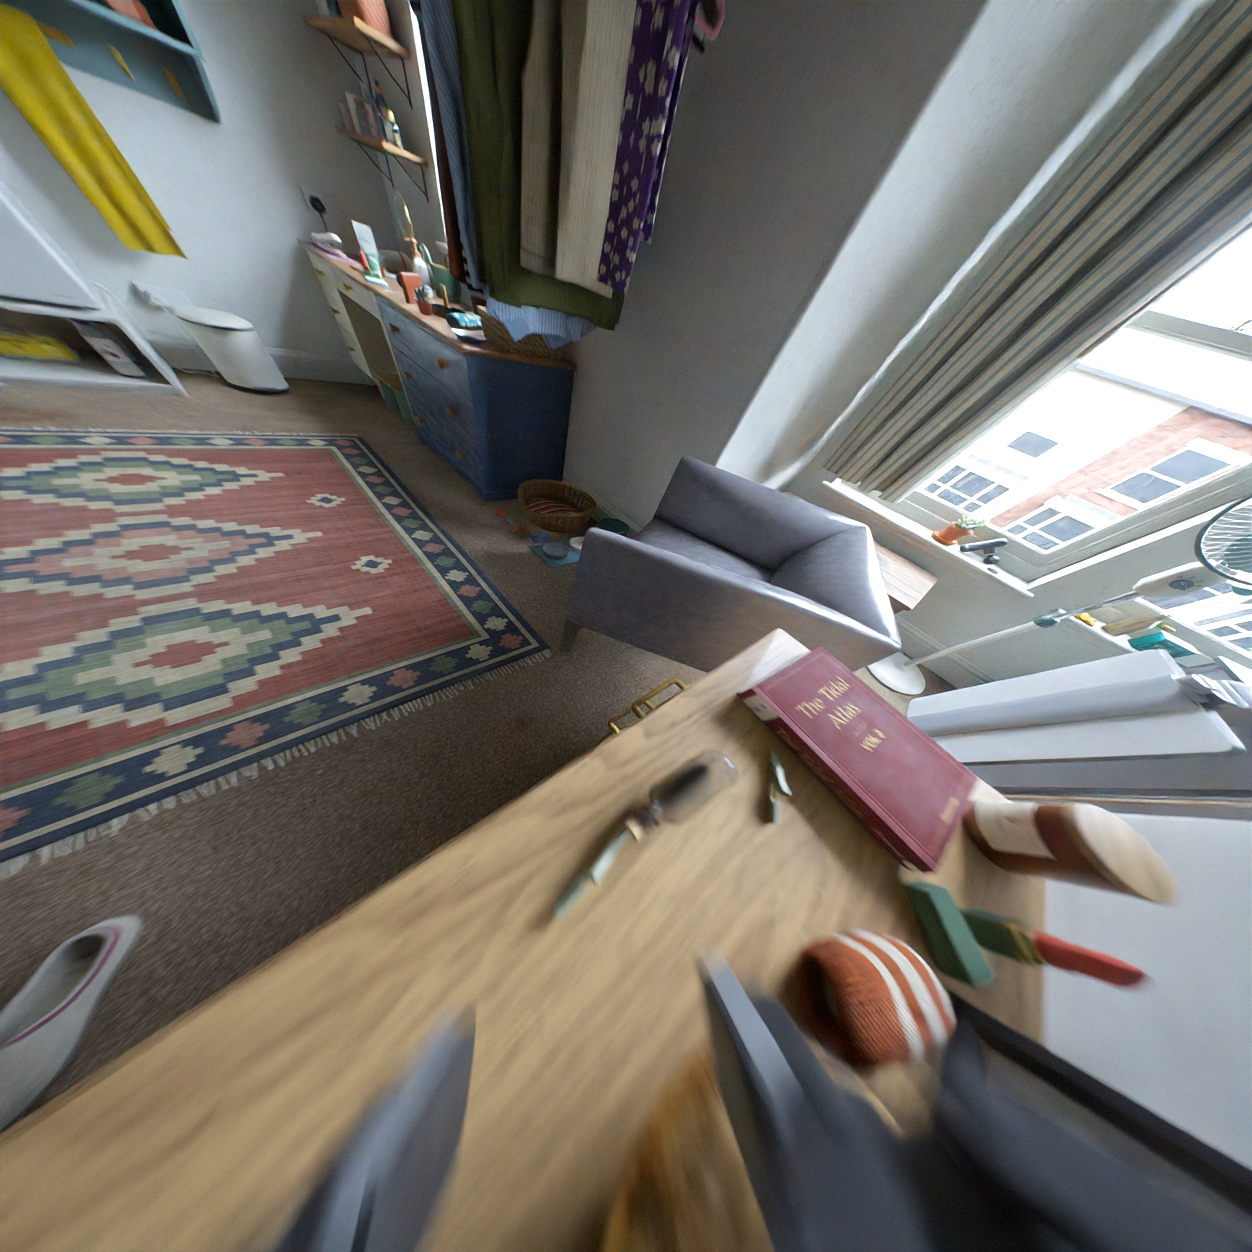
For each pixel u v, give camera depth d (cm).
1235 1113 18.4
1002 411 102.0
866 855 28.2
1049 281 83.6
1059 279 83.1
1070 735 65.2
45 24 102.5
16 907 53.2
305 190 148.0
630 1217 11.5
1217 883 26.5
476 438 135.5
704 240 82.3
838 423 139.1
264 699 81.5
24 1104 42.6
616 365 120.0
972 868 30.0
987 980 22.3
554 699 102.6
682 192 80.4
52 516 98.7
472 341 108.9
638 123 54.8
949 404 106.6
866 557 85.9
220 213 143.5
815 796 30.6
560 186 65.5
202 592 95.3
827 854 27.4
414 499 149.6
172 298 152.9
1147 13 59.6
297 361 192.2
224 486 124.6
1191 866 28.3
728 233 78.3
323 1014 15.9
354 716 84.2
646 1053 17.8
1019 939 23.7
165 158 128.4
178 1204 12.4
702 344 95.4
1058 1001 25.7
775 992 20.8
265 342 180.8
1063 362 89.7
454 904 19.6
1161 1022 22.3
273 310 173.2
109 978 50.6
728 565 101.1
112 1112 13.2
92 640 80.1
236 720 77.1
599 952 19.9
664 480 132.5
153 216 132.4
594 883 22.0
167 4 103.2
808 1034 19.9
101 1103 13.2
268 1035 15.2
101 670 76.7
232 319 154.2
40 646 76.6
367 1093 14.9
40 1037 44.1
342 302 163.7
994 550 133.9
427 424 167.9
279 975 16.4
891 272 80.2
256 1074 14.5
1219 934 24.2
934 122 55.6
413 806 75.5
